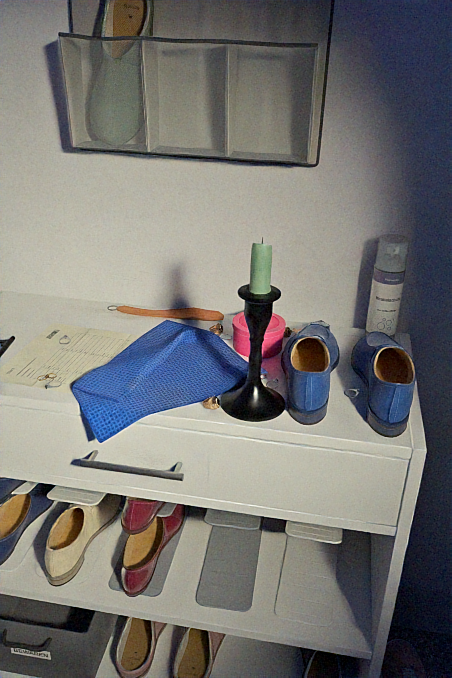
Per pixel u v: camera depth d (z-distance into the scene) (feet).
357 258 3.822
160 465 3.193
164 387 3.264
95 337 3.743
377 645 3.454
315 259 3.871
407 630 4.953
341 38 3.334
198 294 4.109
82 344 3.662
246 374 3.267
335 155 3.591
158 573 3.926
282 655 4.474
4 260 4.255
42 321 3.908
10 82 3.740
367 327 3.778
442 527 4.551
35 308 4.068
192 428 3.061
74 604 3.768
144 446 3.159
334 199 3.696
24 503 4.399
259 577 3.939
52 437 3.239
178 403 3.138
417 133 3.466
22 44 3.635
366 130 3.505
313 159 3.581
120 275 4.150
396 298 3.638
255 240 3.887
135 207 3.933
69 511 4.243
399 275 3.574
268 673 4.350
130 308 4.058
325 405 3.042
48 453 3.290
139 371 3.316
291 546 4.152
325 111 3.501
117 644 4.390
